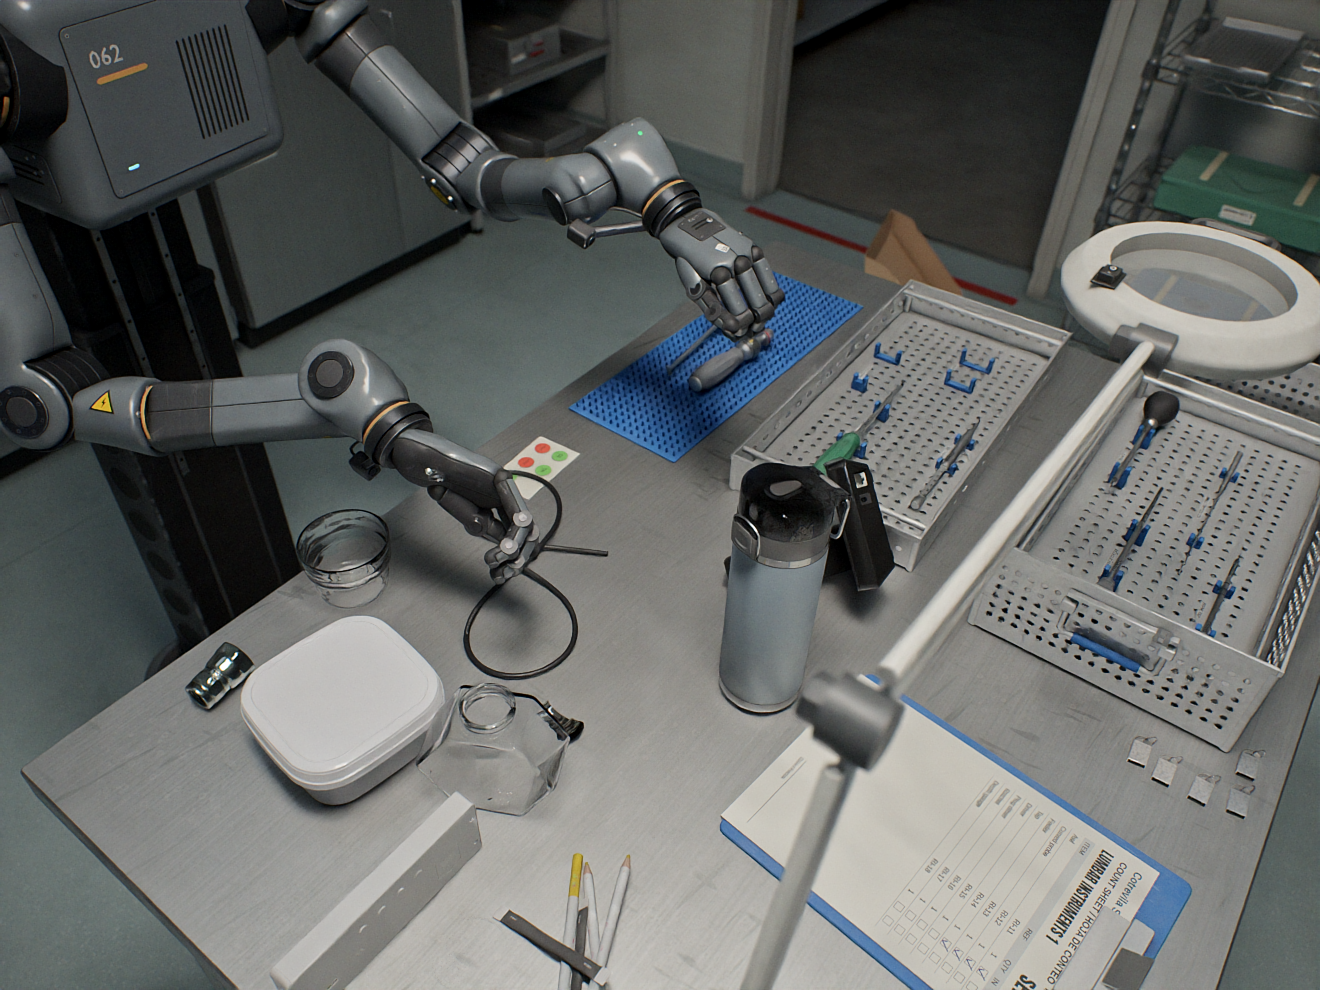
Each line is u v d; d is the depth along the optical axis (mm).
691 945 794
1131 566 1104
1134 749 930
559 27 3808
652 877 835
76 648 2157
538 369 2956
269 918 802
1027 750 935
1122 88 2840
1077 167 3014
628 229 1047
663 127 3872
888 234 2995
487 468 899
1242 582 1090
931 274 3048
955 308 1417
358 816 869
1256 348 660
